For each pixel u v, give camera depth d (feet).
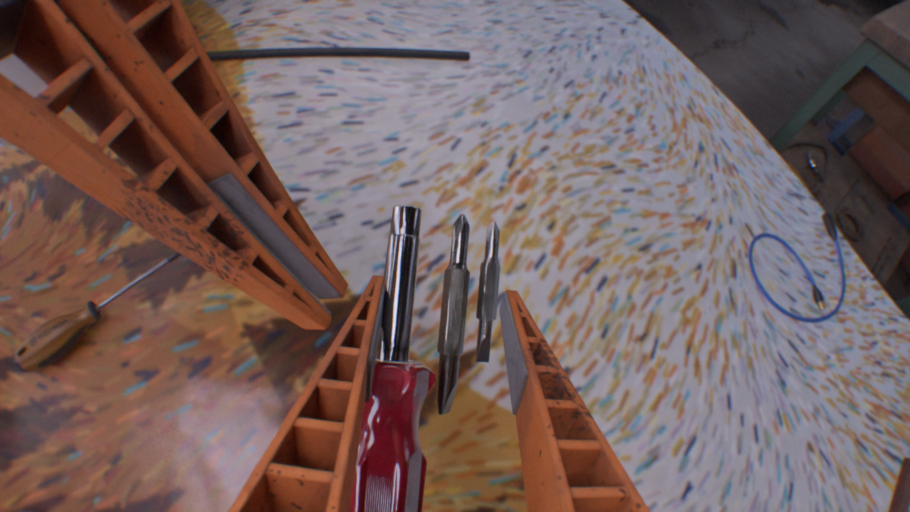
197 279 1.337
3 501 0.951
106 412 1.111
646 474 1.269
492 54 1.978
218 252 0.332
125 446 1.083
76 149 0.244
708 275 1.627
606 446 0.340
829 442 1.386
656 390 1.396
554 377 0.425
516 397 0.435
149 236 1.370
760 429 1.378
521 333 0.475
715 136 1.998
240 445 1.151
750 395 1.431
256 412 1.199
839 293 1.715
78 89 0.269
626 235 1.645
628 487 0.303
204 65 0.320
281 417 1.205
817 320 1.606
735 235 1.740
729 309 1.575
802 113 2.747
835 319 1.646
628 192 1.738
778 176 1.969
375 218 1.521
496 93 1.866
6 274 1.217
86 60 0.241
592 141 1.829
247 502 0.257
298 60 1.800
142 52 0.274
